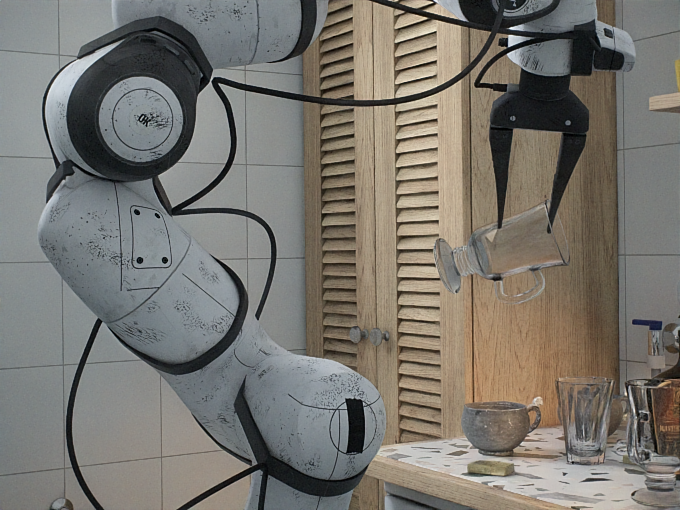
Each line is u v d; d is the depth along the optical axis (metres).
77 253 0.934
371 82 2.163
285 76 2.404
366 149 2.181
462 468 1.580
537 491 1.425
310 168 2.371
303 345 2.425
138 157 0.879
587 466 1.584
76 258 0.936
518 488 1.444
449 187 1.952
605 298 2.094
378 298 2.151
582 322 2.063
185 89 0.895
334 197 2.293
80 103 0.868
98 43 0.941
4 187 2.090
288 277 2.406
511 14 1.063
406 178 2.070
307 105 2.379
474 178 1.932
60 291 2.145
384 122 2.125
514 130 1.980
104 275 0.940
